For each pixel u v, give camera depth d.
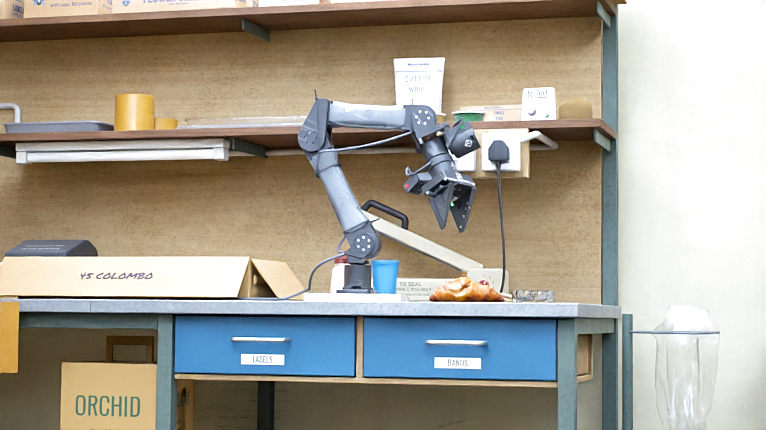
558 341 3.250
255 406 4.168
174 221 4.193
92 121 4.008
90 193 4.268
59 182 4.296
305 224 4.090
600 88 3.899
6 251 4.327
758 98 3.859
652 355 3.888
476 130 3.693
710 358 3.849
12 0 4.201
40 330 4.359
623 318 3.508
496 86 3.973
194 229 4.176
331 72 4.098
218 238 4.155
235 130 3.872
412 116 3.477
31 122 4.053
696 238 3.878
